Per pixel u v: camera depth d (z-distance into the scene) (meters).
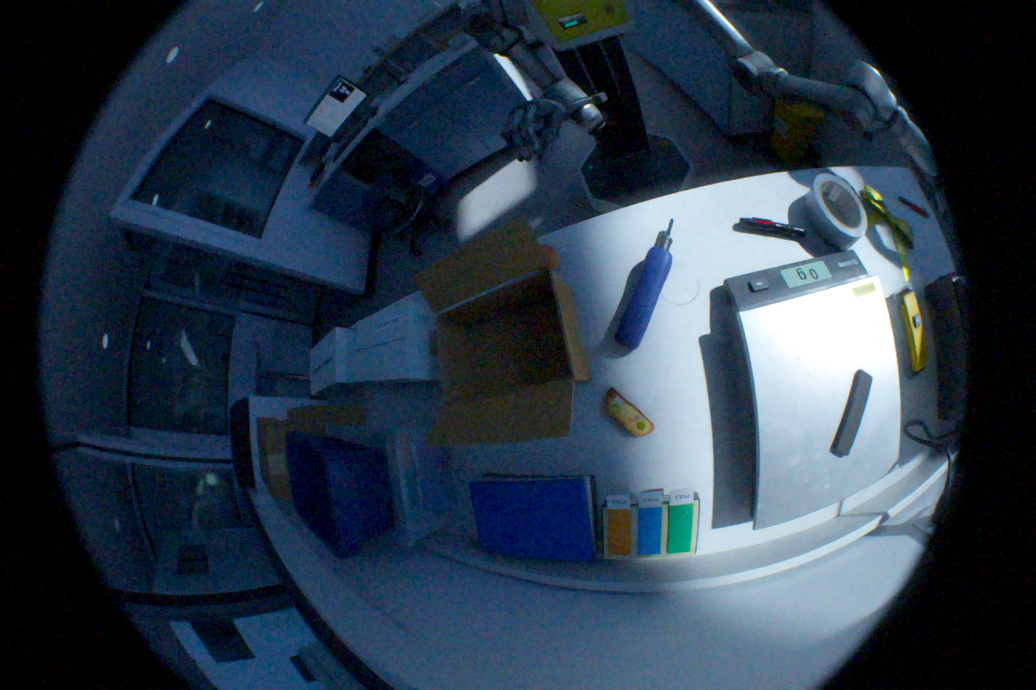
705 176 0.974
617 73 0.562
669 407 0.296
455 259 0.354
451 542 0.403
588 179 1.069
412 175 1.938
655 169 0.898
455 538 0.420
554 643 0.163
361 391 0.667
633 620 0.171
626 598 0.215
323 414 0.544
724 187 0.272
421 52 1.108
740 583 0.148
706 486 0.248
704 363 0.279
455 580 0.310
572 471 0.350
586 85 0.630
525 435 0.260
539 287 0.368
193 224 0.874
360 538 0.273
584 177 1.081
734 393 0.251
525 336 0.418
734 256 0.265
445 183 1.982
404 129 1.334
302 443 0.333
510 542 0.332
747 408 0.238
